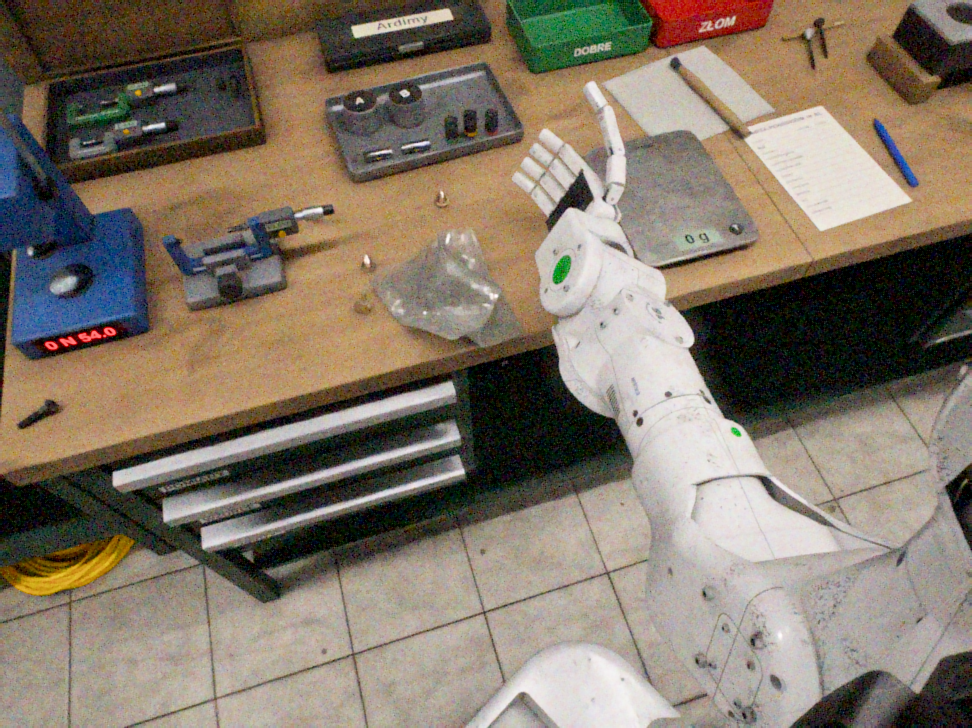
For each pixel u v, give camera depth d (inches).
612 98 40.19
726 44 42.74
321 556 61.78
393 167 36.56
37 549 54.39
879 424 68.13
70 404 30.00
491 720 41.72
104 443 29.02
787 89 40.49
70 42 38.83
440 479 42.40
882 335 65.15
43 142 36.78
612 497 64.44
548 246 26.04
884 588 11.33
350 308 32.54
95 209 35.94
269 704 55.63
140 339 31.72
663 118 39.18
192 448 31.78
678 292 32.89
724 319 66.23
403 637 58.24
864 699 3.57
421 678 56.55
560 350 24.28
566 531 62.80
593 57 41.48
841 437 67.44
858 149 37.79
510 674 56.65
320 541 55.35
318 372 30.74
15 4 36.75
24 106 40.20
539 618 58.91
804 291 67.88
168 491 35.68
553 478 57.98
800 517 17.24
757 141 38.17
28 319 30.44
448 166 37.39
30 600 59.98
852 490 64.62
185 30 40.10
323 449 36.93
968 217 35.23
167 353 31.32
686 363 20.83
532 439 59.85
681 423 18.70
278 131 38.93
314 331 31.88
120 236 32.90
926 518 63.18
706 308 66.91
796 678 12.39
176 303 32.77
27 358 31.23
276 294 33.00
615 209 27.79
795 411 61.34
